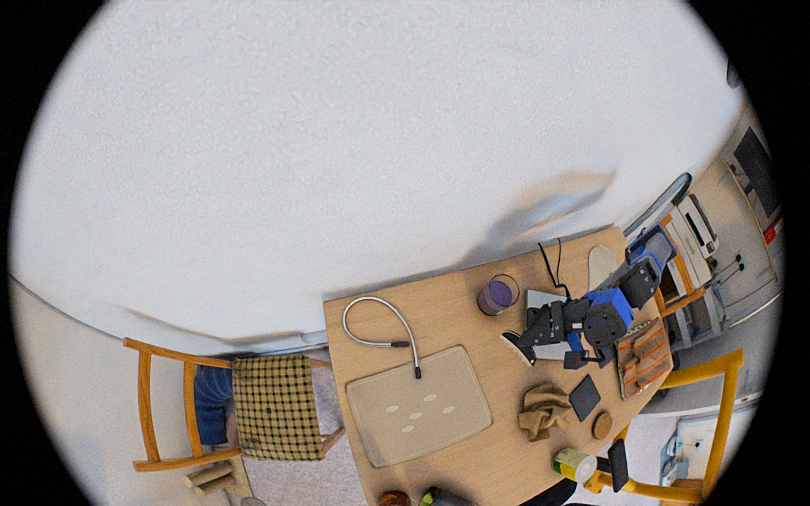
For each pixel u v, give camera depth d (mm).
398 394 464
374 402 456
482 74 183
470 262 641
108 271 226
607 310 231
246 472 812
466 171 317
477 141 269
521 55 160
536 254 628
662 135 257
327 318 551
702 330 625
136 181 150
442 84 191
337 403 1071
